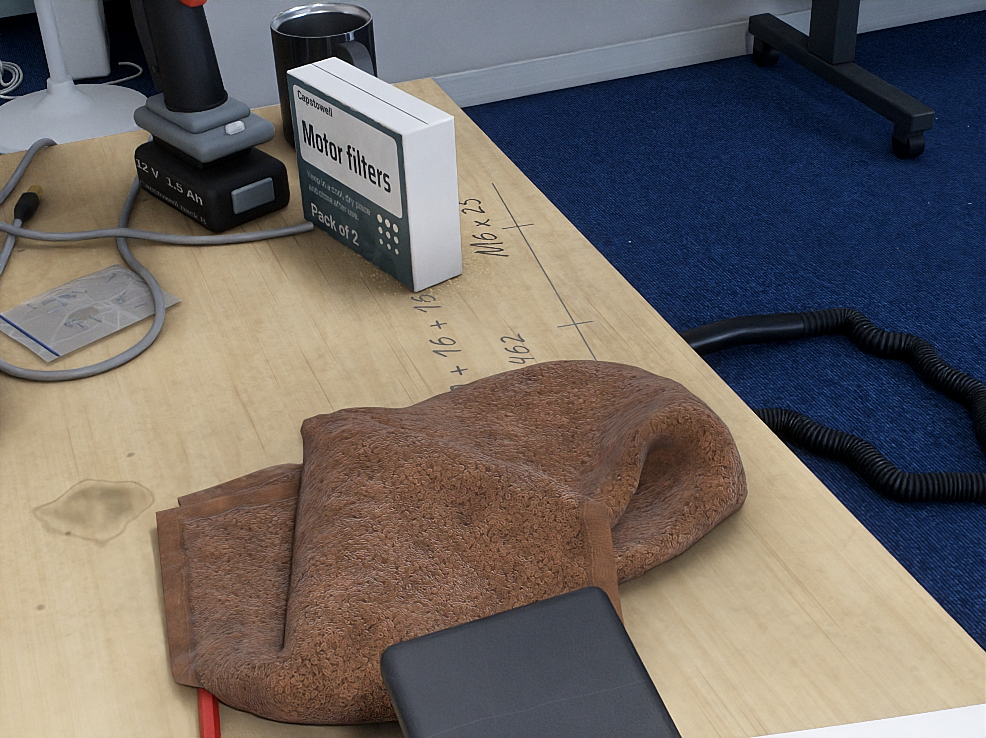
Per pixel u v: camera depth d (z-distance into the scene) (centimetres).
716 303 220.6
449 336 79.0
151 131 91.4
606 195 253.0
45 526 66.4
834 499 65.9
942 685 56.0
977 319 213.8
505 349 77.6
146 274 84.0
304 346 78.7
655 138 272.5
